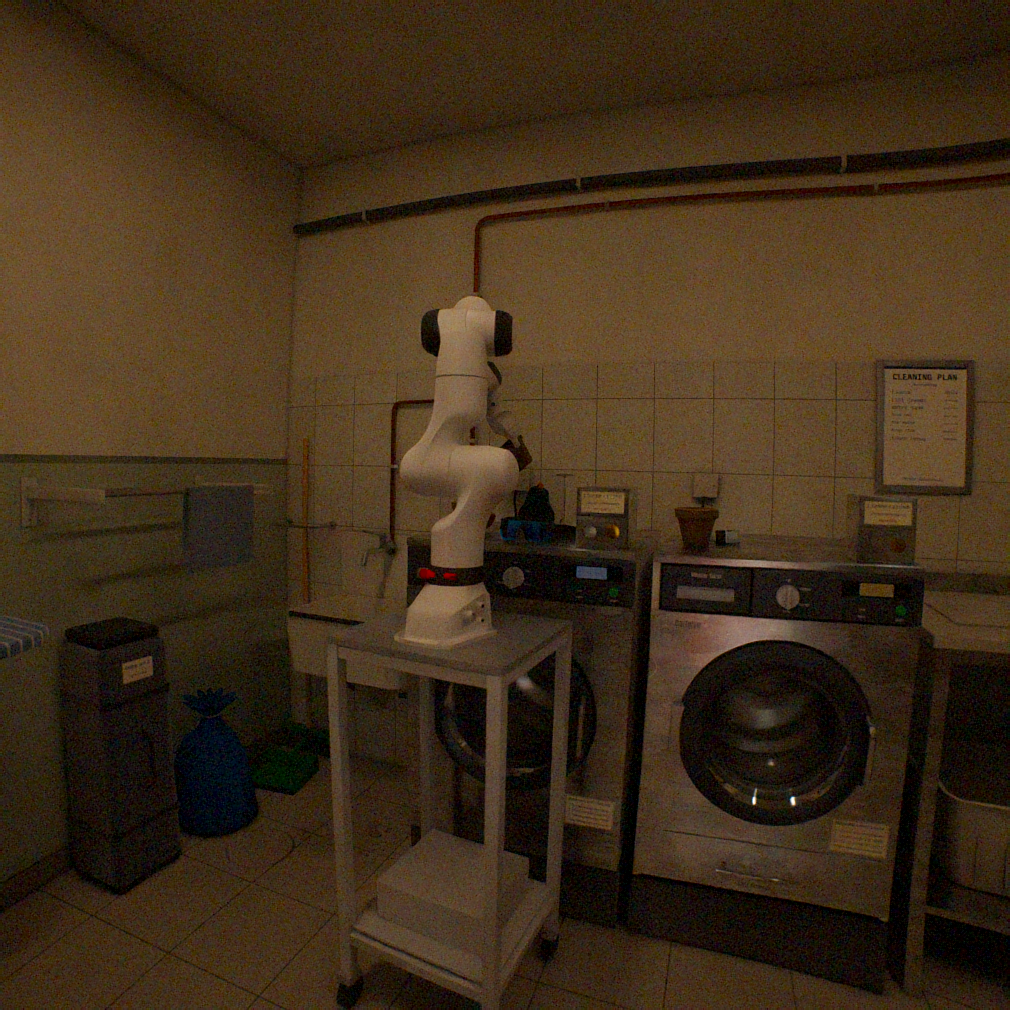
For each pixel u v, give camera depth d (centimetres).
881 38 158.6
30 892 152.7
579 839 150.9
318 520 254.4
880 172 175.4
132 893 154.9
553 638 126.6
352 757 250.0
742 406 194.1
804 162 178.8
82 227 162.5
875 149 175.5
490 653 112.0
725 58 172.3
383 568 242.3
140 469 188.6
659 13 155.0
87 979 127.9
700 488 197.1
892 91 172.8
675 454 202.5
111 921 144.4
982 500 168.3
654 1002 126.0
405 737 243.1
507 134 220.3
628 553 144.2
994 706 168.0
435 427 123.8
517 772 152.8
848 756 123.7
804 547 154.6
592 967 136.7
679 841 141.3
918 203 171.9
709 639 138.3
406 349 238.0
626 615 145.1
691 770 135.9
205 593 217.0
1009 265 163.6
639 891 147.2
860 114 176.5
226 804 186.3
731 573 135.9
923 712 175.5
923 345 173.6
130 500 185.2
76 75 157.1
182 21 158.6
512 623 134.4
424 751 153.0
